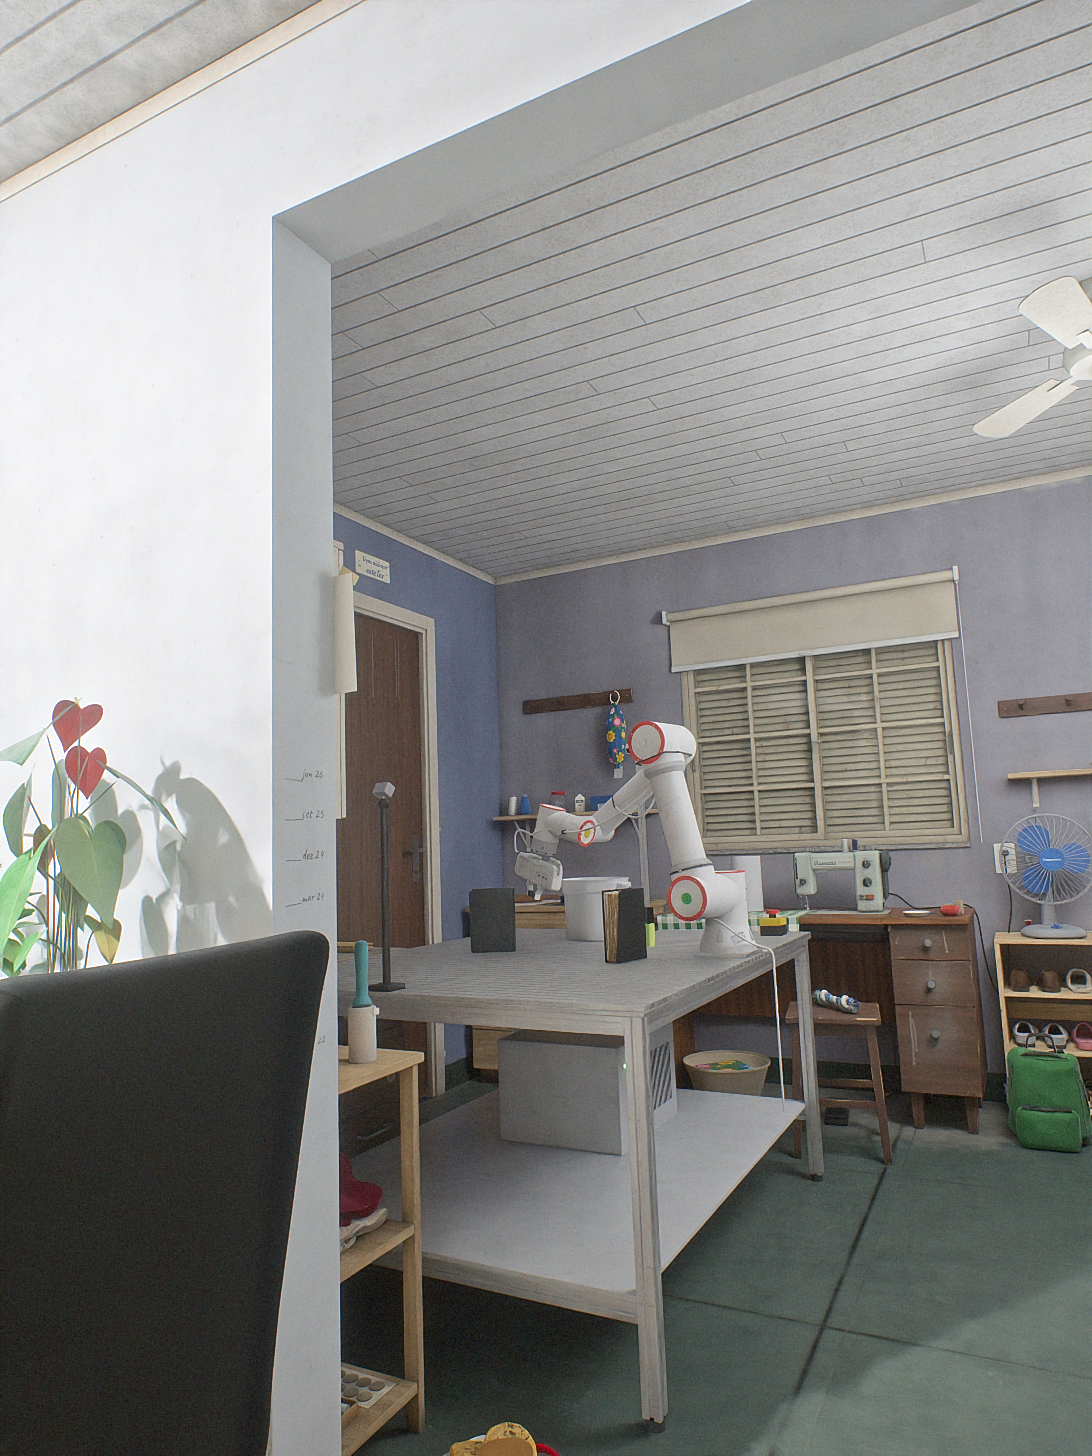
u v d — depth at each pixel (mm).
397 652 4119
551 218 2114
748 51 1270
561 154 1447
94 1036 818
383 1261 1995
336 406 2966
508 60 1364
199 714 1529
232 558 1528
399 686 4110
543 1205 2170
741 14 1213
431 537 4250
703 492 3825
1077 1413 1693
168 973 907
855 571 4071
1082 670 3636
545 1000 1867
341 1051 1840
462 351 2666
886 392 3014
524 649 4802
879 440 3382
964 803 3803
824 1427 1681
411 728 4163
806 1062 2921
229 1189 991
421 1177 2386
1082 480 3698
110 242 1756
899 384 2963
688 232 2181
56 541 1745
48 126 1794
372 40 1494
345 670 1589
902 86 1777
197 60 1659
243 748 1476
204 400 1595
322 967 1133
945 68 1739
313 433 1608
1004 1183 2797
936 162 1983
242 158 1609
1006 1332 1973
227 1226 991
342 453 3318
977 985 3489
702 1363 1900
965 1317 2040
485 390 2899
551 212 2094
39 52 1630
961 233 2223
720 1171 2347
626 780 4473
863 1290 2177
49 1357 796
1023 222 2191
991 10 1619
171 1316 919
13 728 1751
